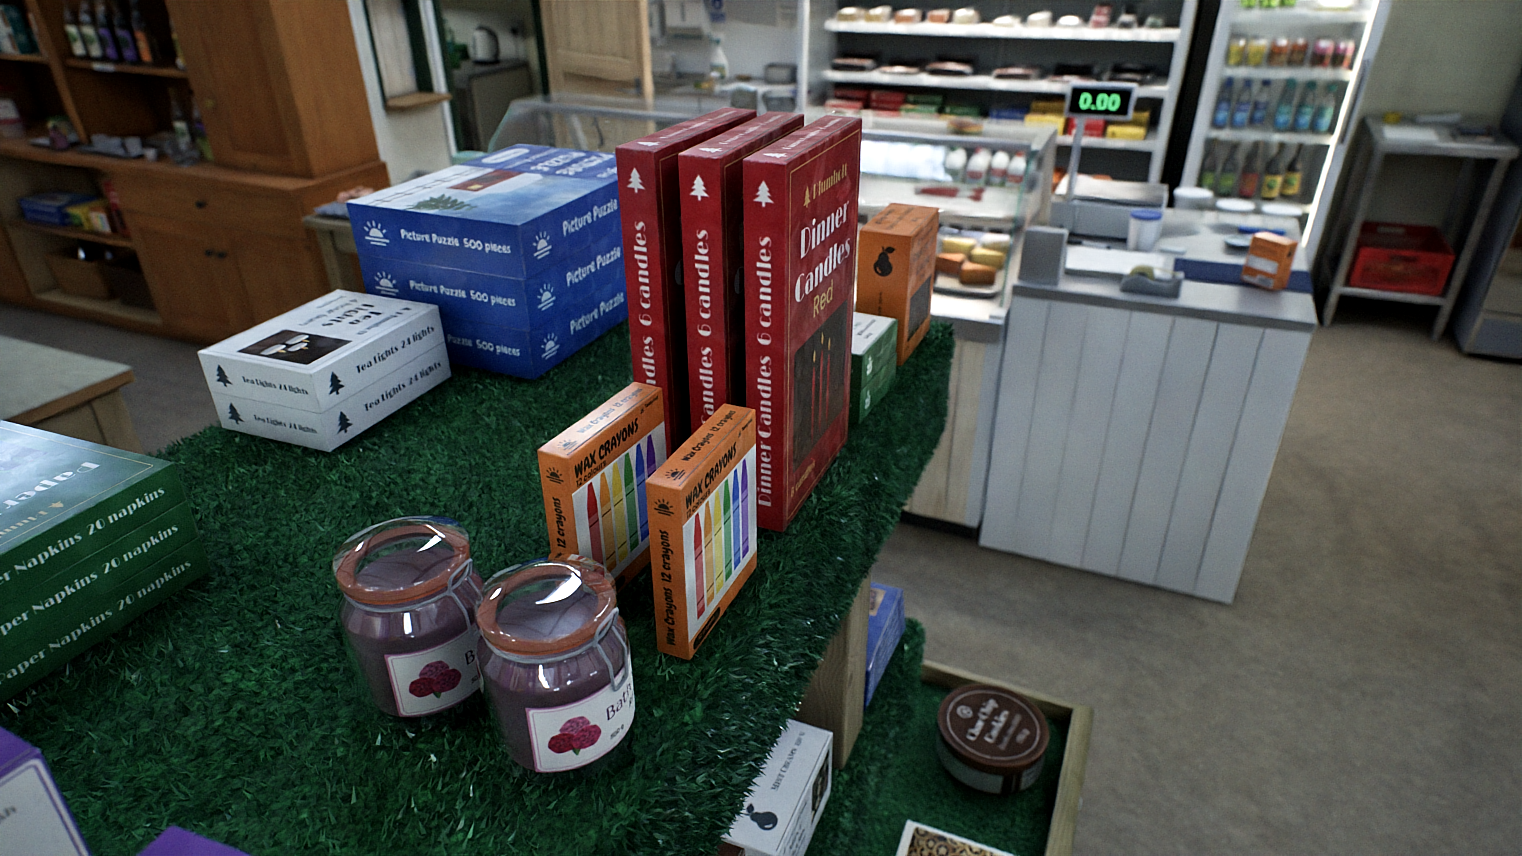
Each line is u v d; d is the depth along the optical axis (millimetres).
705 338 620
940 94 5135
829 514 707
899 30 4921
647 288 621
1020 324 2702
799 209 579
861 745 1034
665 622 550
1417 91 4596
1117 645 2671
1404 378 4150
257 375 763
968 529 3104
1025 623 2753
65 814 337
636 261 616
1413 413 3869
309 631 591
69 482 579
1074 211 2993
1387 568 2980
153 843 291
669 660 565
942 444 2921
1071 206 2990
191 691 547
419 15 4304
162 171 3983
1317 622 2758
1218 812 2188
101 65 4102
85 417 2151
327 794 483
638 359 652
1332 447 3634
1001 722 1506
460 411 848
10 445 619
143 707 538
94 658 568
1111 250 2838
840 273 681
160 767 501
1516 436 3701
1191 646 2668
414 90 4451
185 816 474
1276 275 2550
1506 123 4420
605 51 4884
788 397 626
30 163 4705
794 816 849
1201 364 2551
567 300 914
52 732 523
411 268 890
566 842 457
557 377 908
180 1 3726
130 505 578
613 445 568
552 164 1011
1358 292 4536
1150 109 4866
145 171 4025
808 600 690
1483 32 4412
